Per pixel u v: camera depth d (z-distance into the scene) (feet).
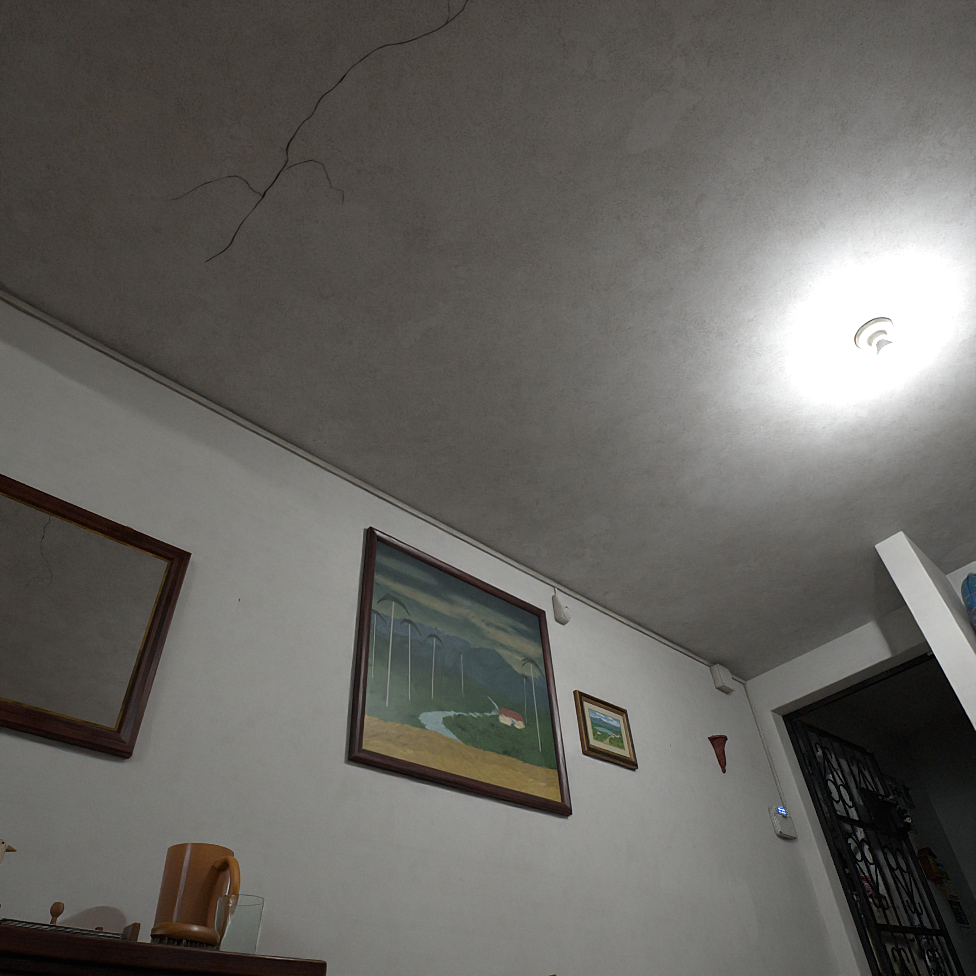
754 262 5.727
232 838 4.371
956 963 9.816
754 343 6.342
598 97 4.715
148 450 5.646
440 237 5.409
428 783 5.726
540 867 6.039
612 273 5.732
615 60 4.546
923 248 5.703
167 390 6.160
